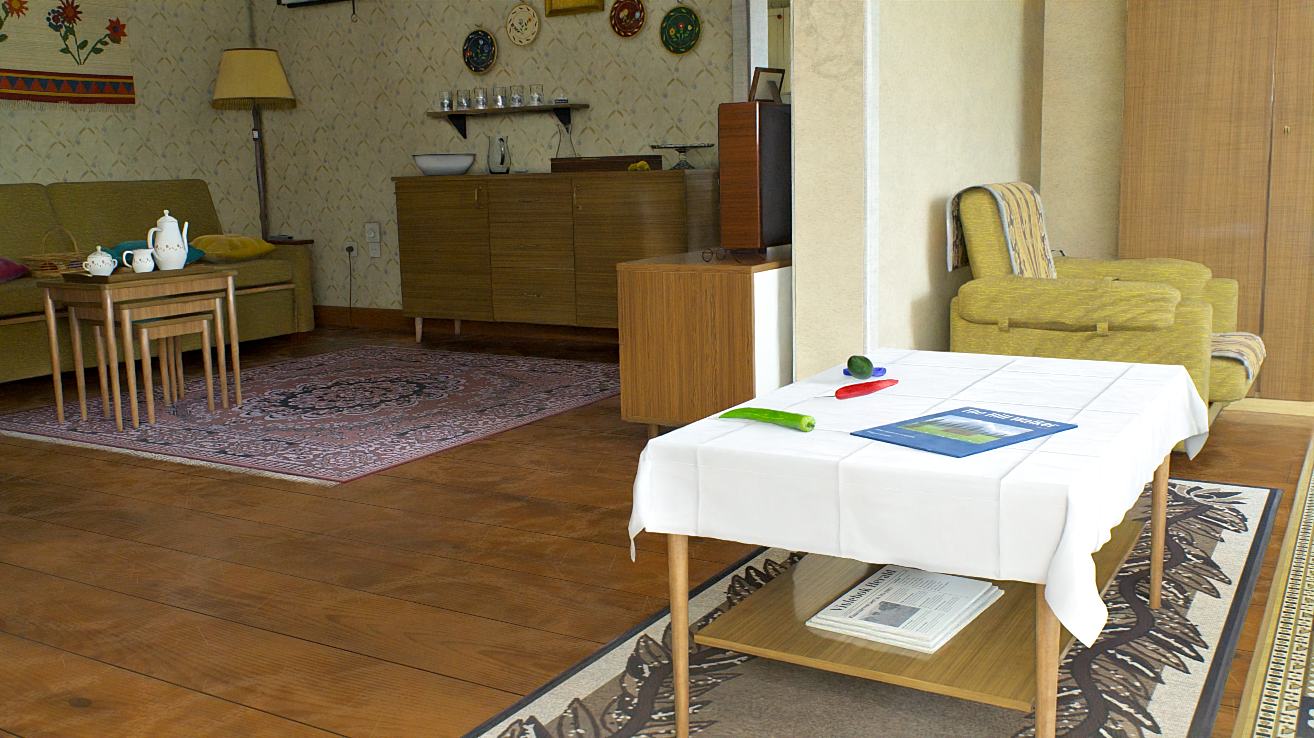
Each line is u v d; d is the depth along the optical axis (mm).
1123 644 2146
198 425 4267
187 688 2078
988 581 1996
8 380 4986
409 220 6093
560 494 3257
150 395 4291
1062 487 1450
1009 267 3589
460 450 3804
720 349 3350
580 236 5563
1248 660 2079
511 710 1950
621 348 3524
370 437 3999
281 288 6149
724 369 3353
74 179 6192
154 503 3274
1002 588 1962
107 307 4123
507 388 4834
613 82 5869
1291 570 2501
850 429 1792
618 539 2849
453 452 3779
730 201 3667
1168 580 2461
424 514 3101
